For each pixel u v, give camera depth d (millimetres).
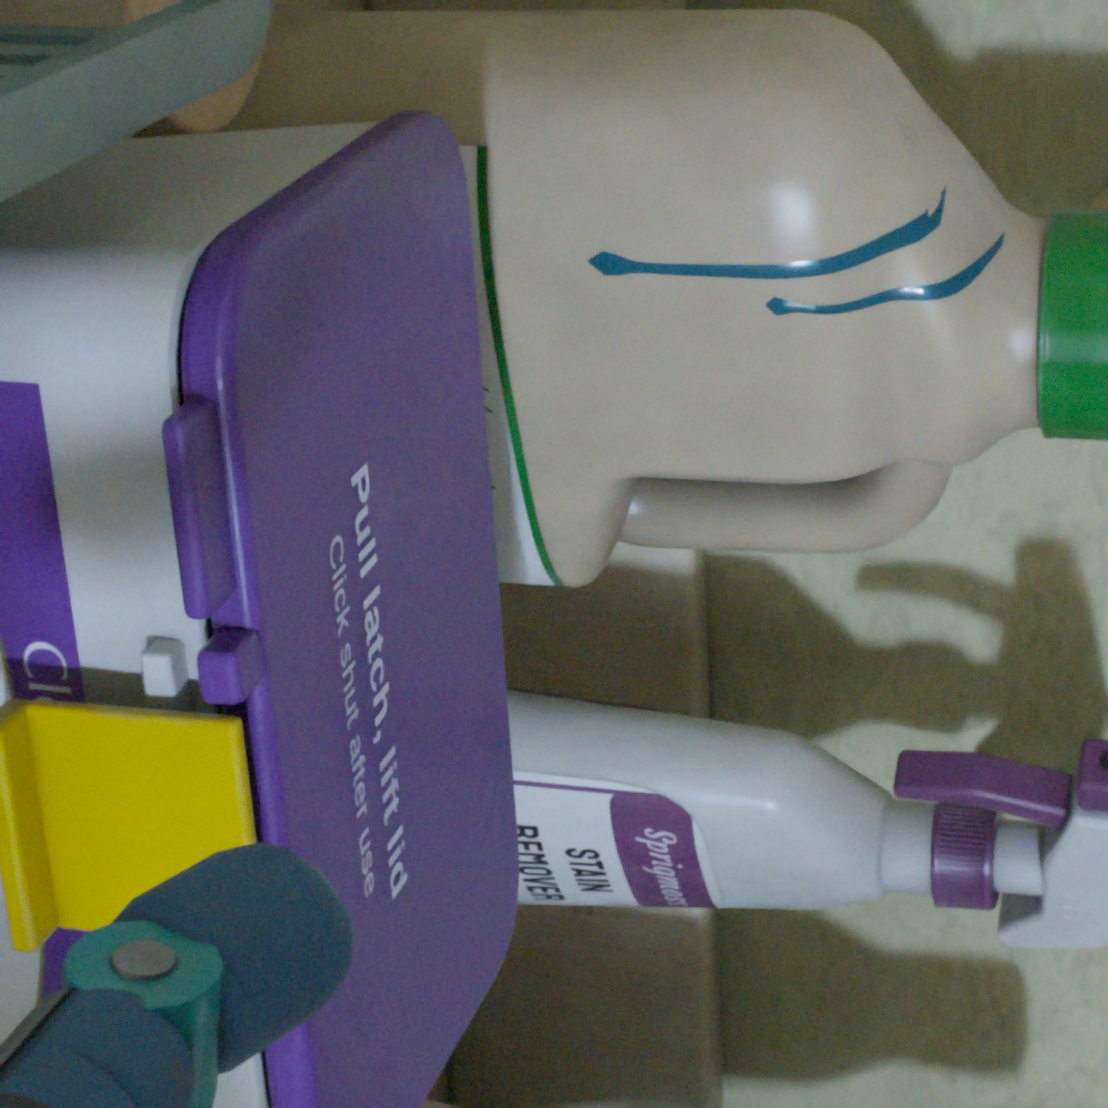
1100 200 768
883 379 627
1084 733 834
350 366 462
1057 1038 877
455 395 518
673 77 611
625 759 733
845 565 838
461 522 526
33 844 442
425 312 499
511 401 648
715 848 736
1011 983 875
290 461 438
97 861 444
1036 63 763
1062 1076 882
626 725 739
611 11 645
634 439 646
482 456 537
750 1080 919
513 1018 916
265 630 432
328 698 461
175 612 435
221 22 462
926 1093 900
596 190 611
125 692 446
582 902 780
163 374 418
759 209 601
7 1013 484
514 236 621
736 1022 912
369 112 628
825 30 622
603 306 624
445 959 532
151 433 423
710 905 768
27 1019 210
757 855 735
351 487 466
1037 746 841
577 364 636
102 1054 205
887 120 613
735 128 601
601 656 854
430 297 501
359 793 479
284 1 738
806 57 610
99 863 444
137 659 442
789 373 622
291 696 445
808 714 861
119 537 433
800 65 608
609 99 612
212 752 428
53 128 404
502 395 648
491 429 656
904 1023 892
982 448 646
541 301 628
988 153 776
